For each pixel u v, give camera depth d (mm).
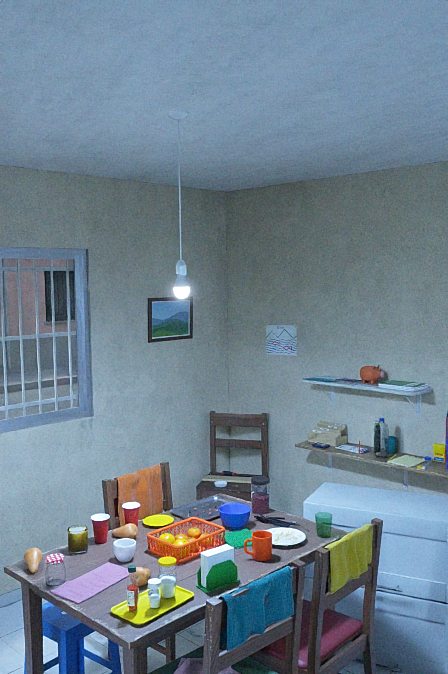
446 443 3676
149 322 4456
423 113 2653
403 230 3956
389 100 2450
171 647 2953
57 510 4045
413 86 2274
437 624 3023
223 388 5033
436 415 3894
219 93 2326
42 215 3870
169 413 4655
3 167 3684
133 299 4378
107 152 3366
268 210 4672
